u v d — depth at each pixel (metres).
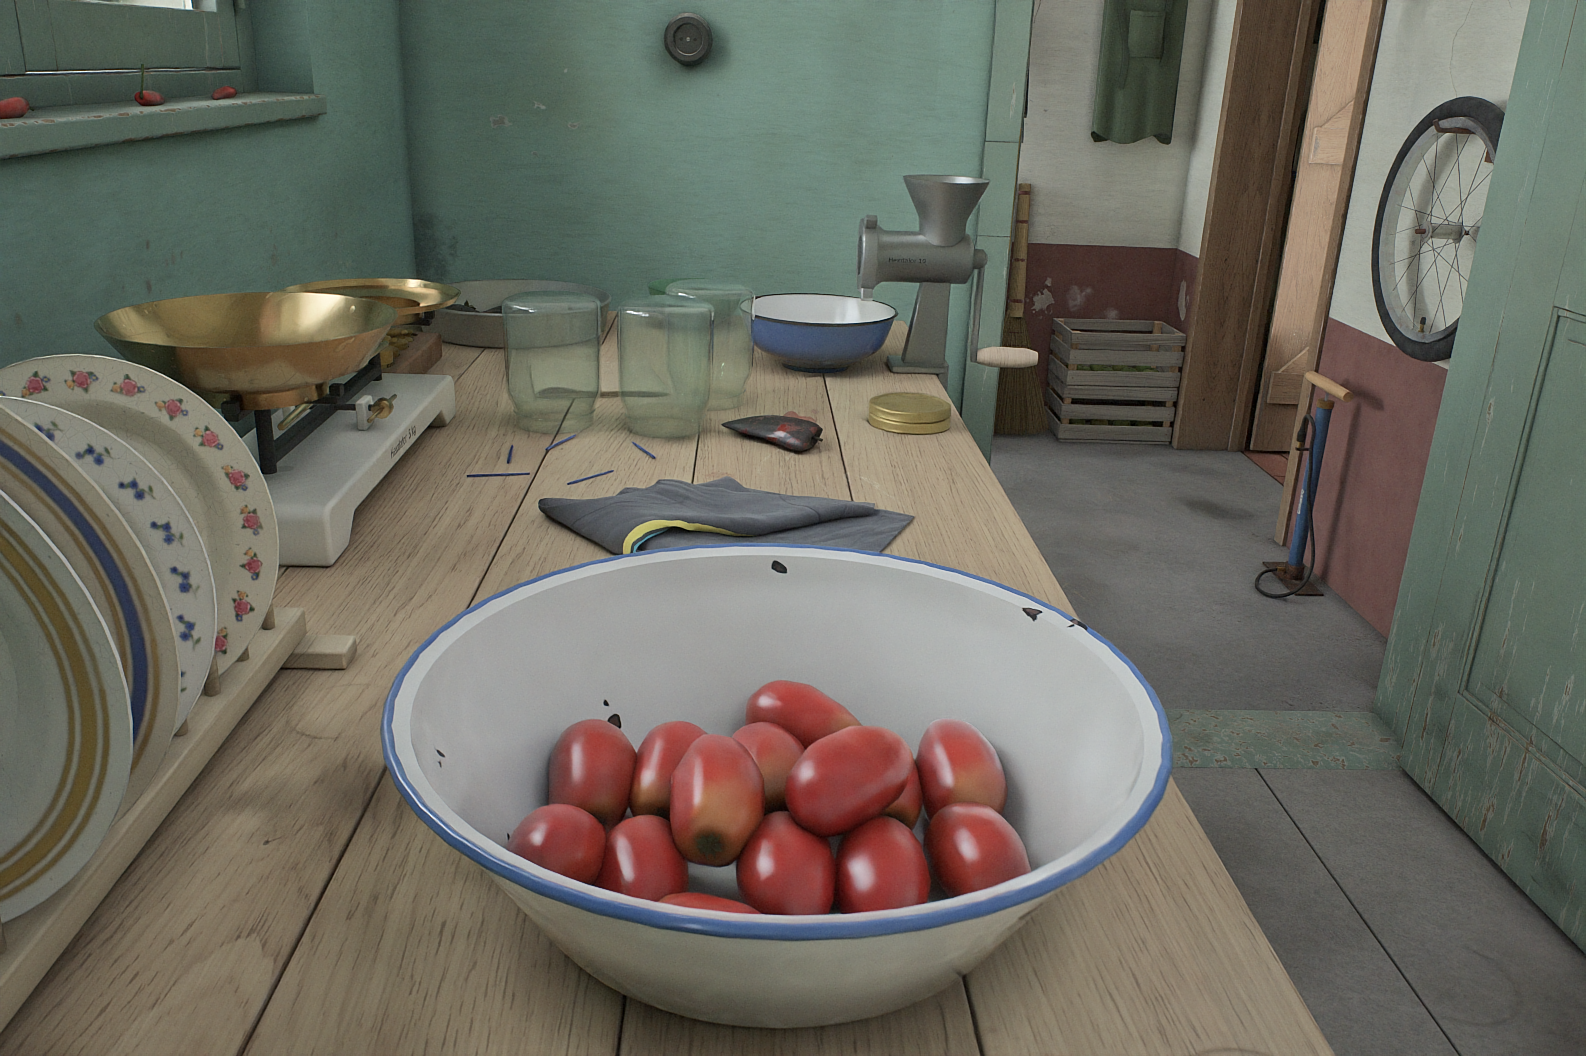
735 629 0.690
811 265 1.877
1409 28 2.688
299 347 0.812
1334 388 2.806
